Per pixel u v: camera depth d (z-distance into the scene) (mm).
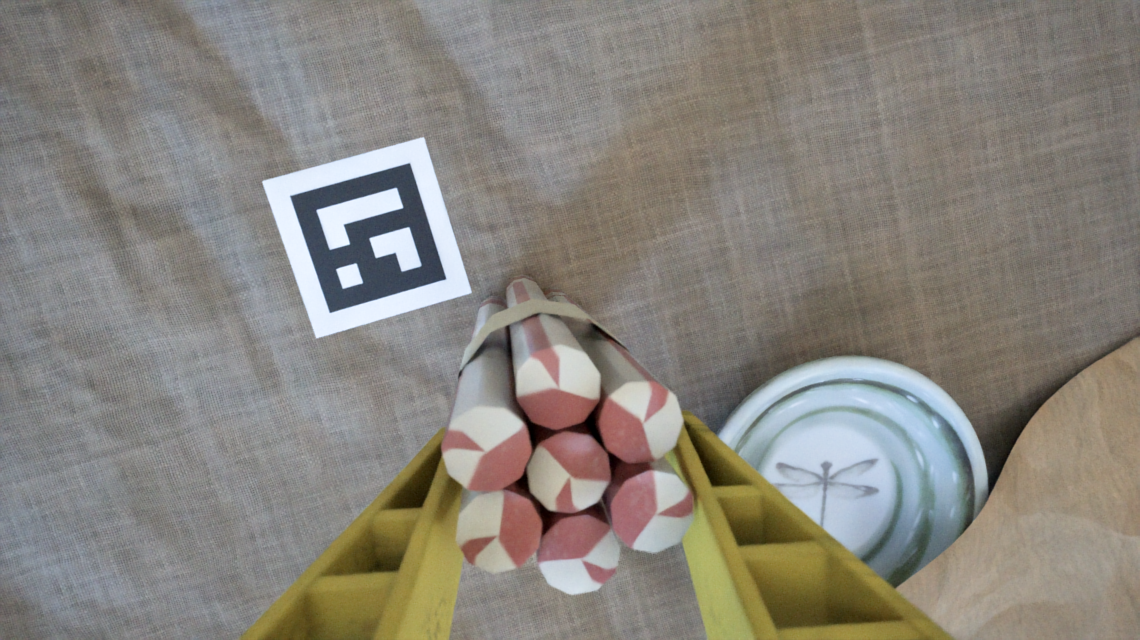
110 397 210
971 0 228
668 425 84
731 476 93
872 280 235
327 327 215
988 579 243
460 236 217
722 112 222
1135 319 248
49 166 201
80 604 216
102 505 213
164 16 200
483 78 212
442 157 213
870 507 234
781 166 226
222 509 217
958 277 238
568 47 214
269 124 207
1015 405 246
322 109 208
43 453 209
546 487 84
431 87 211
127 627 218
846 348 236
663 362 229
